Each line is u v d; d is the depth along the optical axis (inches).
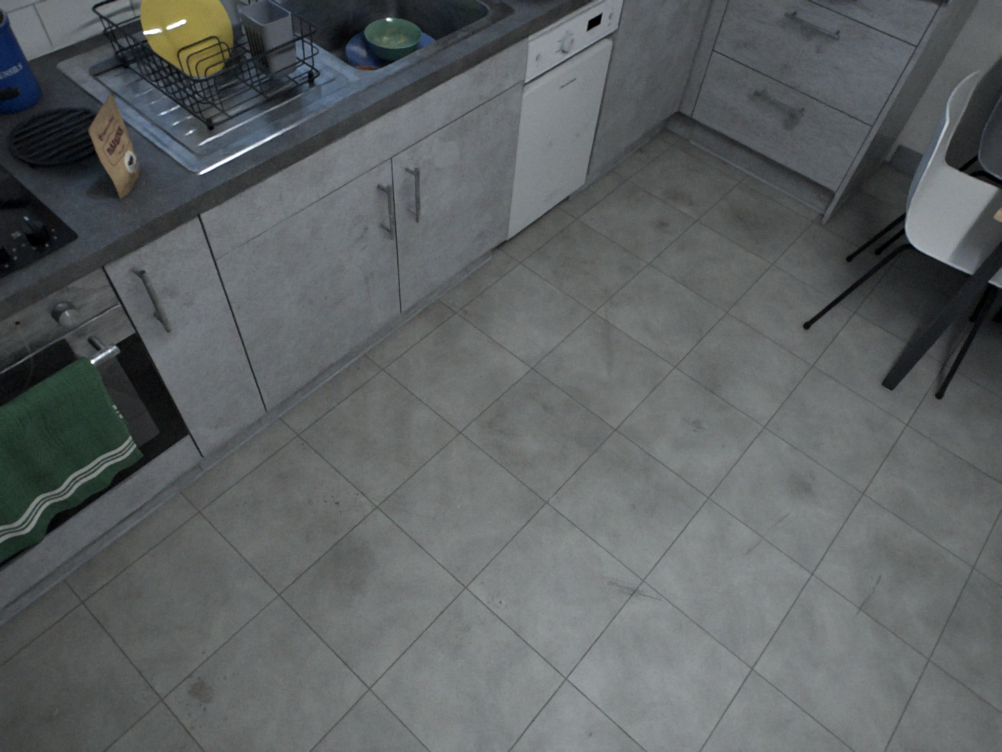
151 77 61.52
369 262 75.73
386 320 85.02
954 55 107.44
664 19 95.11
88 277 50.91
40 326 50.23
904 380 94.46
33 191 52.03
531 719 66.84
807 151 106.38
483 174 82.92
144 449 65.67
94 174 53.58
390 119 65.52
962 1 90.56
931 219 86.62
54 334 51.46
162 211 51.81
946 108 75.78
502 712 67.01
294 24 72.25
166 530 74.93
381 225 73.48
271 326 69.45
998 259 74.79
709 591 75.44
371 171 67.63
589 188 112.81
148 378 60.96
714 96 111.18
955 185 90.07
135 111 58.21
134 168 52.65
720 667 70.92
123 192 52.12
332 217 67.14
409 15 80.35
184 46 58.12
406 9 80.12
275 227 62.21
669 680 69.82
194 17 58.35
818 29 93.83
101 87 59.76
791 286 103.26
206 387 67.30
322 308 74.05
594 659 70.46
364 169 66.72
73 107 56.94
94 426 55.41
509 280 99.78
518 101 79.80
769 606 74.96
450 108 71.29
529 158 89.38
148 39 56.74
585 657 70.51
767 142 109.78
